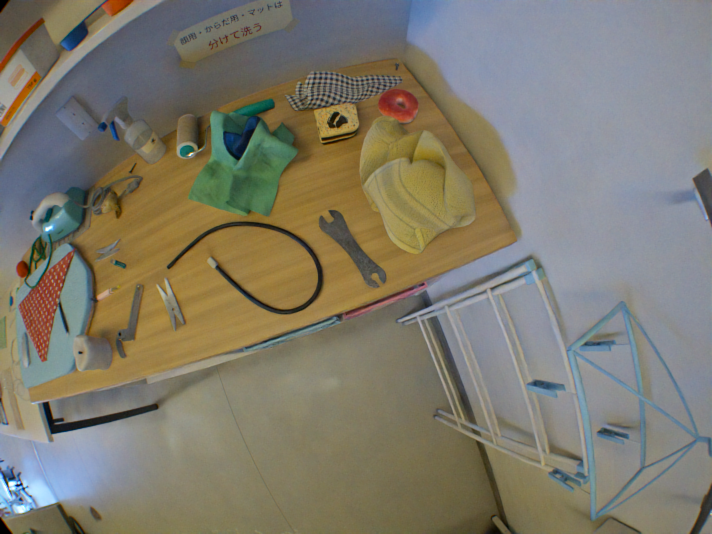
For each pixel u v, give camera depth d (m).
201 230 0.438
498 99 0.362
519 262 0.487
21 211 0.317
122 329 0.380
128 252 0.426
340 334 1.220
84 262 0.402
